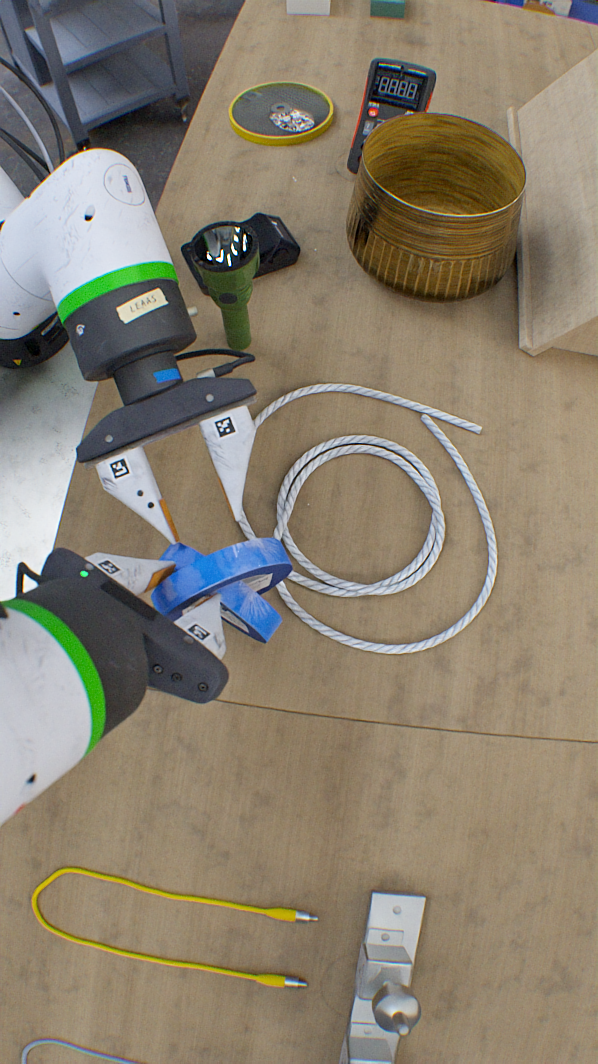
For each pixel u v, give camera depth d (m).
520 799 0.621
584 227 0.712
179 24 2.207
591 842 0.604
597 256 0.684
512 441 0.735
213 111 0.913
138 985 0.568
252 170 0.867
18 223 0.529
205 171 0.869
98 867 0.606
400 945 0.559
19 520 0.894
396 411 0.747
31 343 0.946
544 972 0.564
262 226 0.786
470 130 0.695
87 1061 0.538
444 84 0.933
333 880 0.602
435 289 0.729
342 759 0.638
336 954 0.578
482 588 0.686
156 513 0.575
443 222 0.641
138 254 0.516
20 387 0.958
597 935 0.573
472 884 0.596
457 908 0.589
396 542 0.702
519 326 0.763
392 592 0.676
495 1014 0.552
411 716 0.649
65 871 0.600
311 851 0.611
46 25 1.413
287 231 0.800
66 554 0.486
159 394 0.552
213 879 0.603
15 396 0.953
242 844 0.614
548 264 0.758
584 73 0.759
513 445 0.733
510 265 0.758
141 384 0.545
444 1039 0.545
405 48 0.968
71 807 0.624
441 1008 0.557
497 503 0.713
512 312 0.788
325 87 0.929
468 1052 0.539
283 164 0.870
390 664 0.665
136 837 0.616
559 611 0.677
